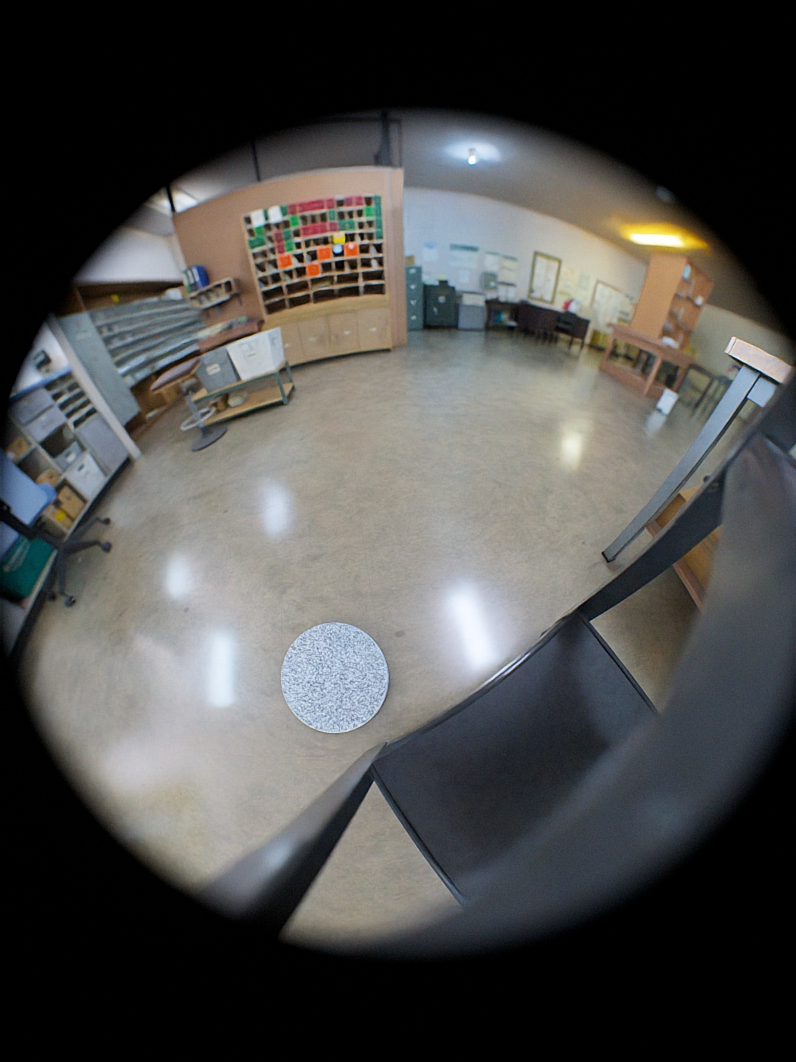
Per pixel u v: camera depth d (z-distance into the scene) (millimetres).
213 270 1408
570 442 1280
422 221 2551
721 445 1703
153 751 361
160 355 2112
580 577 745
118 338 1246
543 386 1912
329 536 873
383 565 798
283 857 51
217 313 1811
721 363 3608
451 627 670
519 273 3532
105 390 1255
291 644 635
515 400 1628
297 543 857
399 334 2796
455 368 2111
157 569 776
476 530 878
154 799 270
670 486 473
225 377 1335
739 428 2701
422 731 357
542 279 3614
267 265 1473
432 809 271
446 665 605
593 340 4809
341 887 232
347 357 2577
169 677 520
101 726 344
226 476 1146
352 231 1408
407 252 3046
